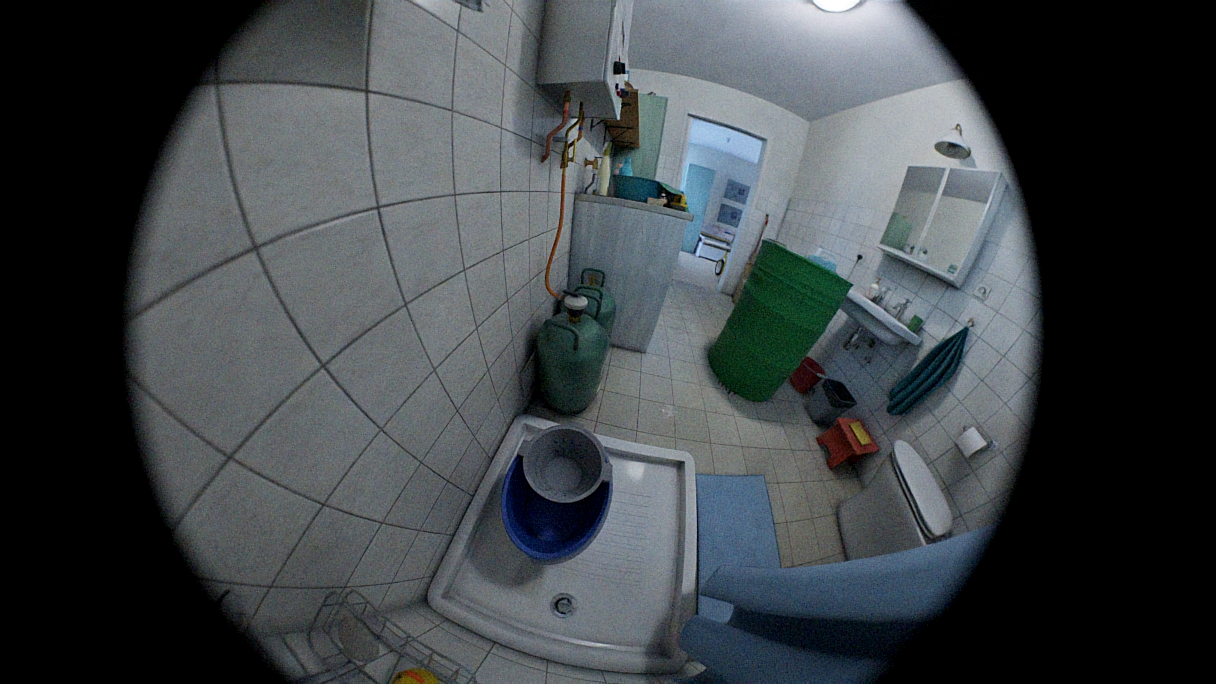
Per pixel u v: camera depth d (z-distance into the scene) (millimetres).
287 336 101
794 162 1329
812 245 1313
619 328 1315
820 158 1008
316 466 121
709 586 282
